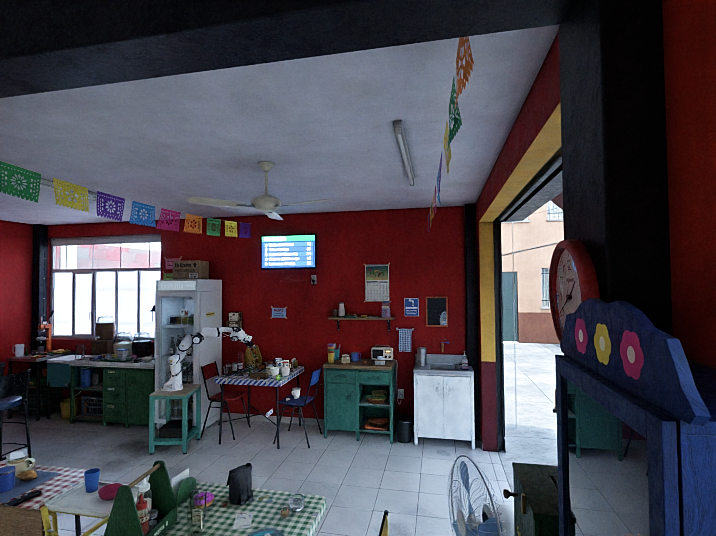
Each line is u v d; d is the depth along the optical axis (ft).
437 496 10.921
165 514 5.839
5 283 18.122
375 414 15.949
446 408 14.146
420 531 9.392
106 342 17.748
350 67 5.478
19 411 17.552
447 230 15.583
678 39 2.392
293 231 16.921
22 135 7.863
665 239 2.518
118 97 6.301
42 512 4.947
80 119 7.126
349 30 3.466
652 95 2.555
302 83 5.906
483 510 4.452
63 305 19.604
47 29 3.747
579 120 3.043
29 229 19.151
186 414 13.782
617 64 2.603
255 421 16.980
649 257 2.534
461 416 14.026
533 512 2.704
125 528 5.136
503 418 13.745
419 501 10.679
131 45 3.658
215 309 16.841
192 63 3.965
